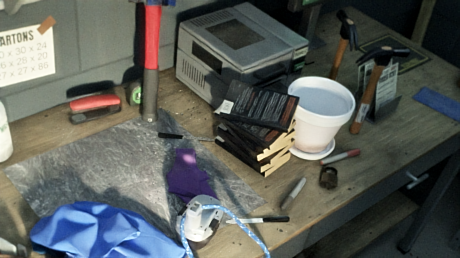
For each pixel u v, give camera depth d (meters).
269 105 1.330
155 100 1.446
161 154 1.411
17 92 1.393
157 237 1.177
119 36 1.492
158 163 1.387
